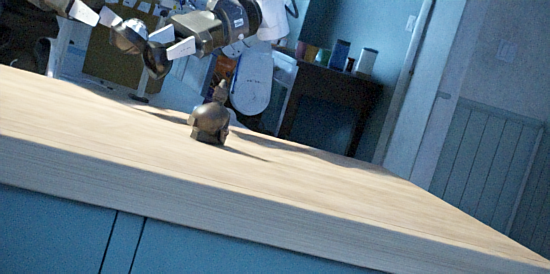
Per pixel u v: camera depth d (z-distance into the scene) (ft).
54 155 5.591
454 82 17.512
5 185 5.664
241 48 16.021
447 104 17.545
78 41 21.003
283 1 8.518
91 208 5.815
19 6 9.170
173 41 8.054
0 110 6.103
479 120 17.794
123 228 5.885
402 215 6.799
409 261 6.285
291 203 6.051
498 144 17.979
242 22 8.000
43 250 5.782
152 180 5.763
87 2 7.856
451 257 6.359
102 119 6.872
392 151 18.262
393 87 22.842
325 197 6.580
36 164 5.573
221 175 6.233
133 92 14.560
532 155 18.222
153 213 5.797
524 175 18.247
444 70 17.483
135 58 14.881
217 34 7.905
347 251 6.161
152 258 5.962
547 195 17.676
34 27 9.176
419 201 7.595
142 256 5.944
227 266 6.096
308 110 26.089
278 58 23.569
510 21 17.662
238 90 16.425
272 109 26.818
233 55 16.065
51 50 9.448
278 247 6.163
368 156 23.076
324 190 6.819
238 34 8.020
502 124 17.928
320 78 22.725
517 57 17.815
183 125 7.689
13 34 9.163
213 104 7.215
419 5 22.700
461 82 17.511
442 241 6.338
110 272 5.909
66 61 15.632
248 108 16.513
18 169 5.551
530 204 18.009
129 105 7.837
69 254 5.826
